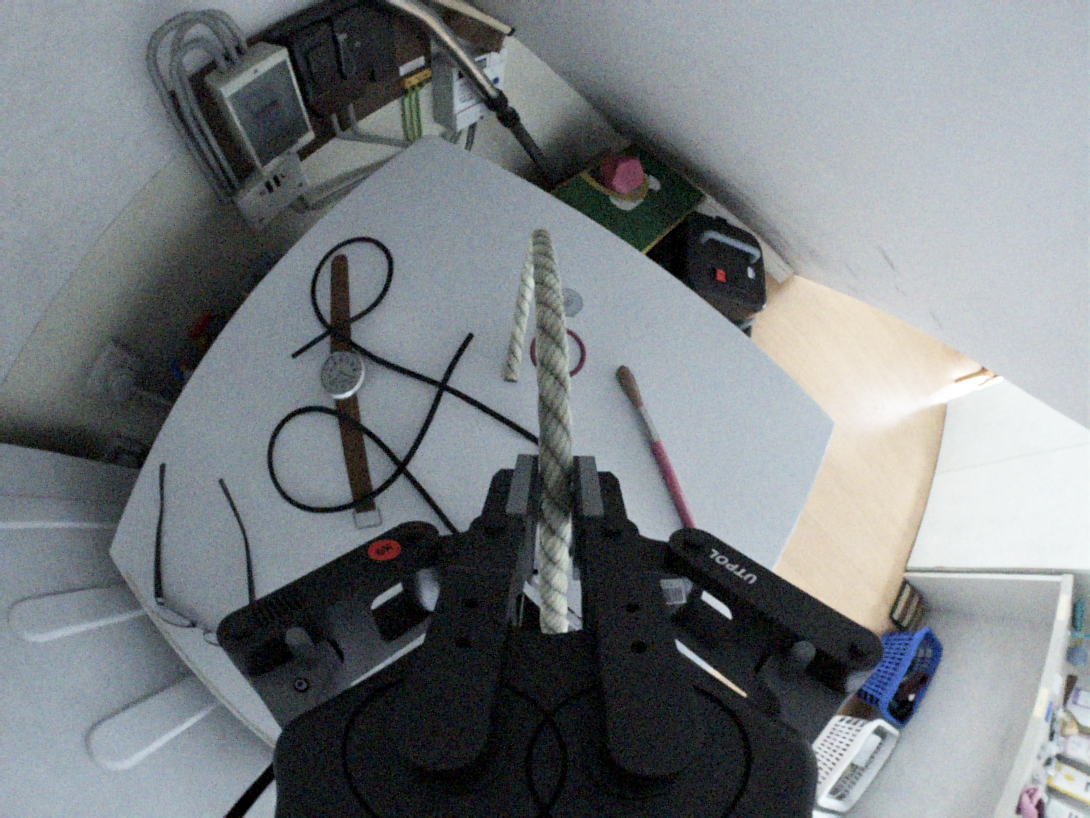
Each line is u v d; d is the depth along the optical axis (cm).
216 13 15.1
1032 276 11.0
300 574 25.8
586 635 6.5
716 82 31.9
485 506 11.0
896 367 149.6
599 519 9.7
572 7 30.5
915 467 139.2
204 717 20.8
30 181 11.4
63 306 21.5
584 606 9.4
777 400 34.8
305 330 30.1
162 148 23.9
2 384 16.1
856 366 143.4
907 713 85.1
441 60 50.4
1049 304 10.6
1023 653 56.4
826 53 13.4
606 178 103.0
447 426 30.2
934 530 120.4
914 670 100.1
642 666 5.1
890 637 111.0
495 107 60.9
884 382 145.4
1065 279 8.2
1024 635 60.2
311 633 6.0
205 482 25.8
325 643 6.2
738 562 7.9
